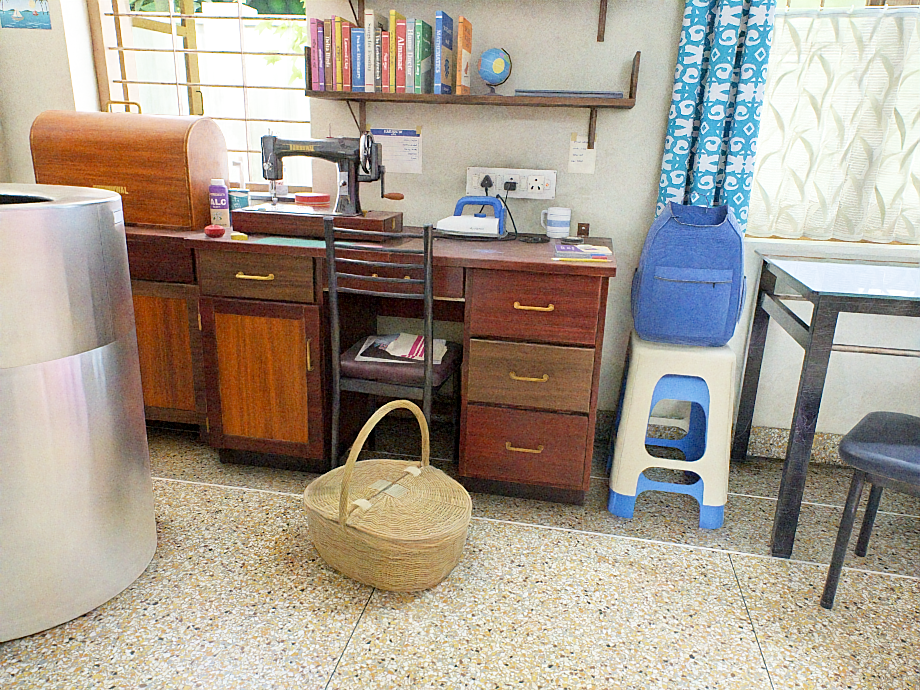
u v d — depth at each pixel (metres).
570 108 2.324
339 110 2.466
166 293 2.291
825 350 1.739
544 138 2.365
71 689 1.402
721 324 1.963
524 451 2.033
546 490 2.145
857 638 1.624
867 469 1.579
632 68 2.212
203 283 2.107
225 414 2.231
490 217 2.315
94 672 1.445
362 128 2.458
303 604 1.658
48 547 1.510
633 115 2.295
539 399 2.014
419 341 2.164
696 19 2.041
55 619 1.558
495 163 2.418
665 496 2.218
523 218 2.453
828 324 1.721
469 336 2.018
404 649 1.526
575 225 2.428
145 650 1.505
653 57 2.237
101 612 1.617
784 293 2.366
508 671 1.476
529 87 2.329
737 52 2.177
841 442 1.653
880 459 1.563
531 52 2.298
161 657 1.487
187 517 2.007
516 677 1.460
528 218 2.450
